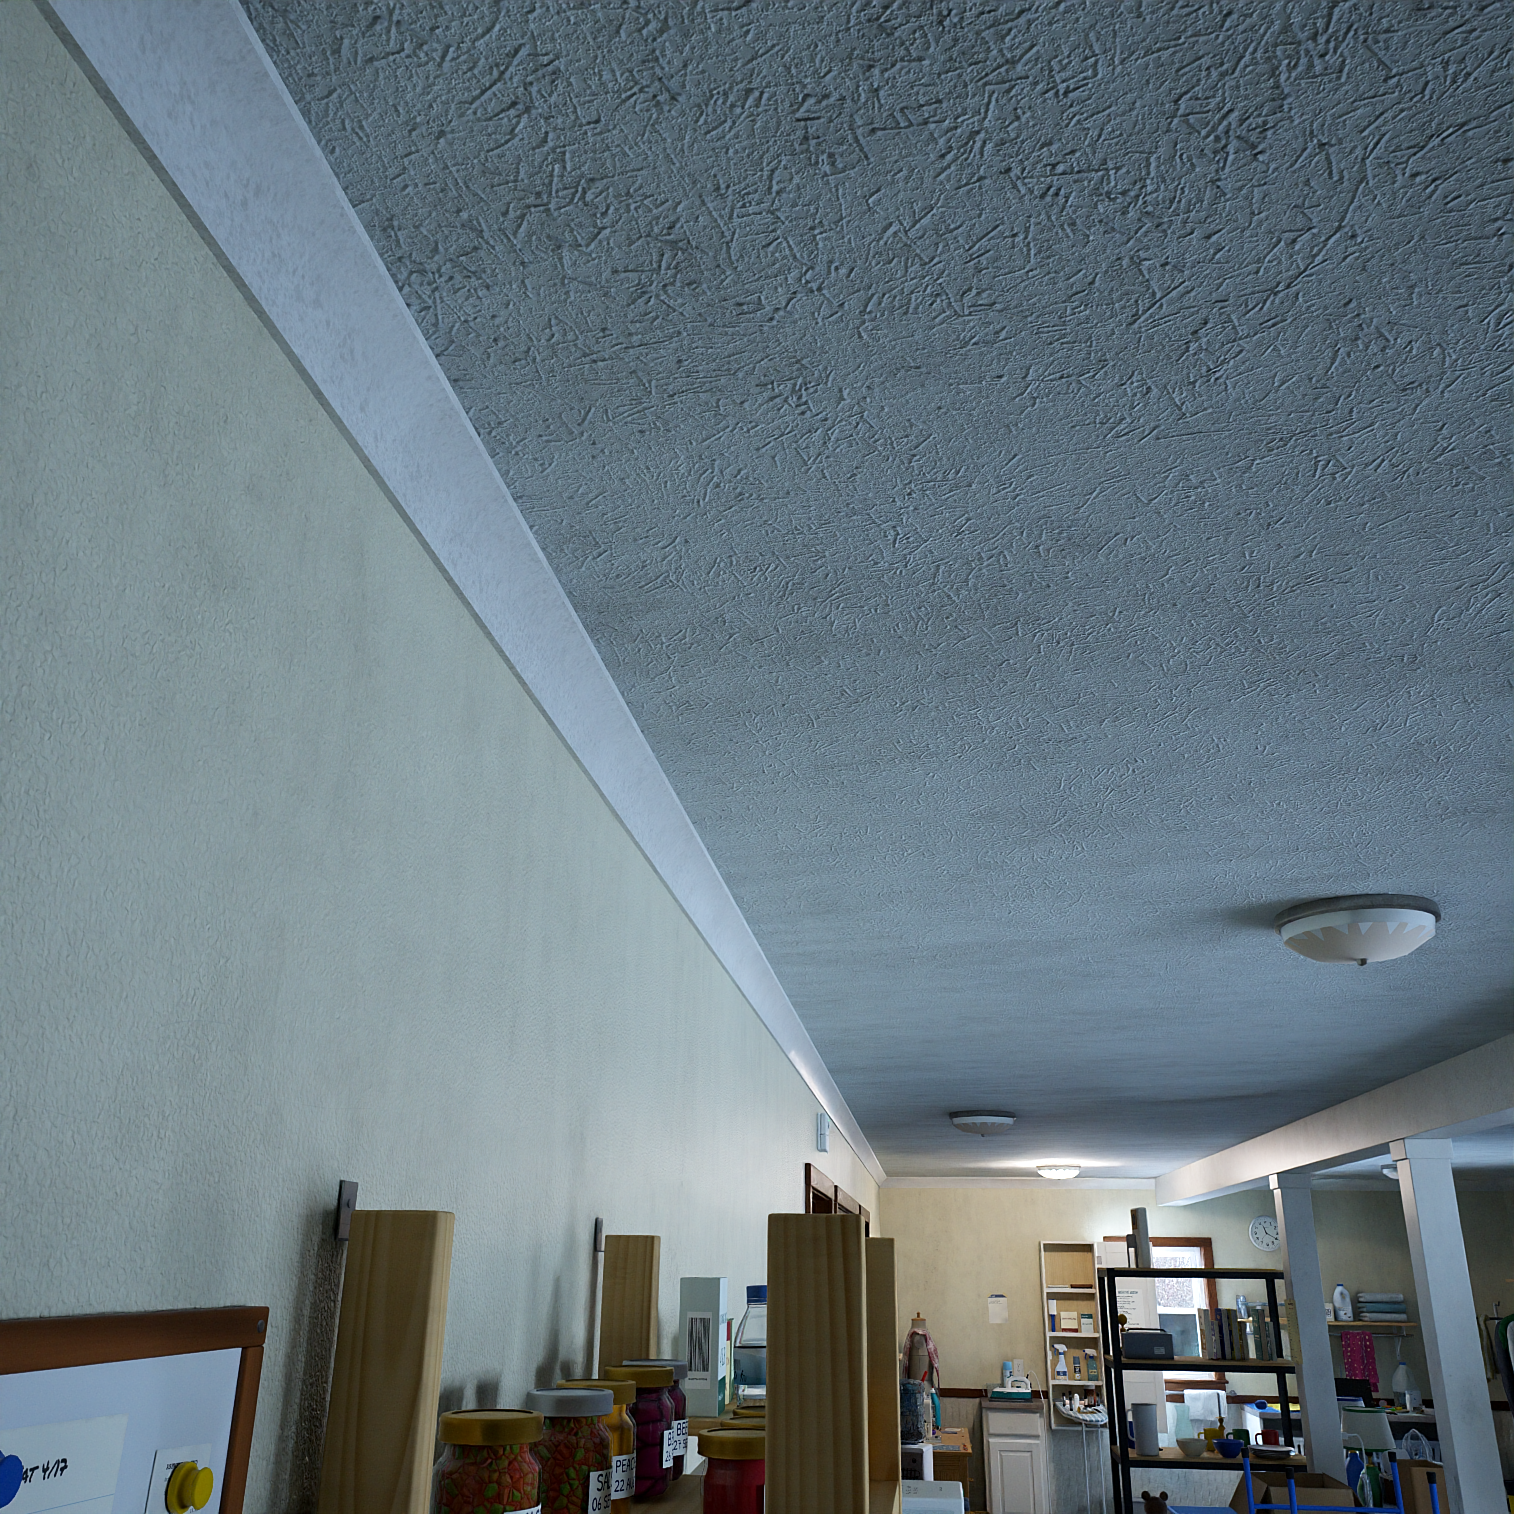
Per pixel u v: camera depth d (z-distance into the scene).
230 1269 0.789
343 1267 0.940
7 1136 0.603
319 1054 0.914
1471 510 1.205
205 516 0.789
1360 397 1.051
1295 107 0.790
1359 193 0.852
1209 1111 5.777
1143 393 1.050
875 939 2.814
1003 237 0.893
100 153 0.697
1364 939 2.450
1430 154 0.822
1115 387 1.043
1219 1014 3.588
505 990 1.321
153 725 0.728
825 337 0.991
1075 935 2.758
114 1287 0.677
